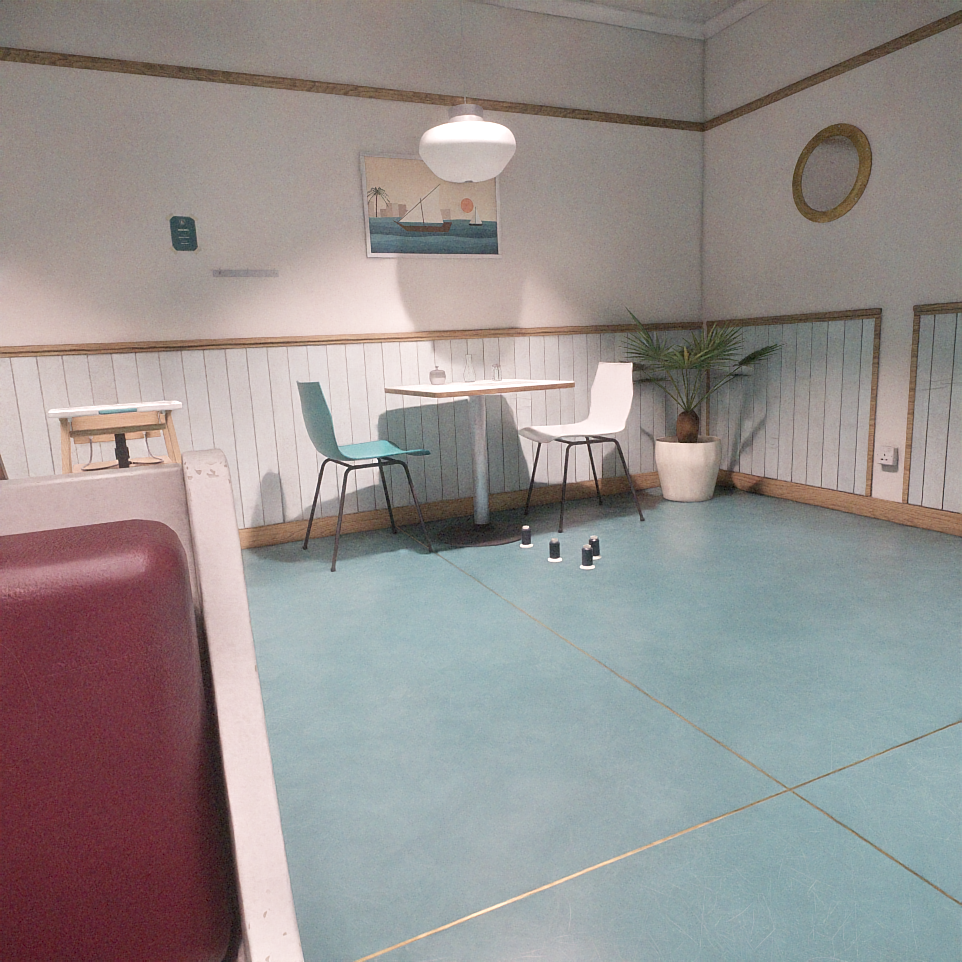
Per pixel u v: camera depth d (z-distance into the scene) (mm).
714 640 2155
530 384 3147
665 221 4189
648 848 1285
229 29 3101
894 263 3237
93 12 2890
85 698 416
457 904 1177
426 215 3577
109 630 412
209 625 485
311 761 1612
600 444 4225
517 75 3677
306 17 3222
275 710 1853
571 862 1260
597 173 3955
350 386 3550
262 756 474
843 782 1447
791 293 3771
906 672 1897
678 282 4293
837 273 3508
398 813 1416
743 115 3922
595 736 1660
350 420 3577
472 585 2760
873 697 1776
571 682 1930
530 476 4059
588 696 1849
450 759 1594
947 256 3021
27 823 422
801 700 1778
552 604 2518
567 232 3932
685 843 1294
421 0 3421
